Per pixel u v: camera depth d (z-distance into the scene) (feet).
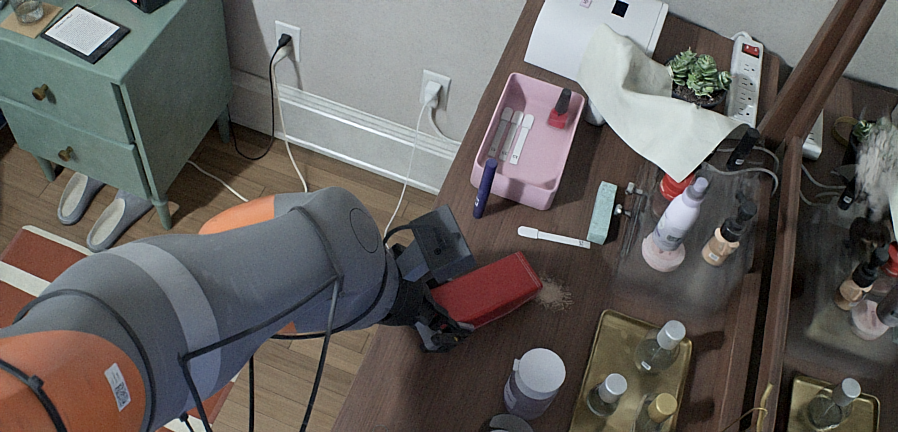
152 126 5.399
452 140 6.352
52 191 6.496
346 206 2.253
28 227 6.254
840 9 3.102
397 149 6.694
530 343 3.243
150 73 5.096
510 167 3.725
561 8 3.982
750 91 4.138
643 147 3.465
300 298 2.012
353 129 6.679
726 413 3.009
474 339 3.221
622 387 2.917
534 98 3.964
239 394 5.751
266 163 6.952
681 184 3.230
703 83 3.736
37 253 6.122
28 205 6.385
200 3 5.412
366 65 6.076
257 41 6.270
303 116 6.769
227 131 6.895
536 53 4.081
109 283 1.600
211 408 5.642
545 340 3.259
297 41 6.090
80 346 1.360
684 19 4.744
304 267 2.020
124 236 6.353
